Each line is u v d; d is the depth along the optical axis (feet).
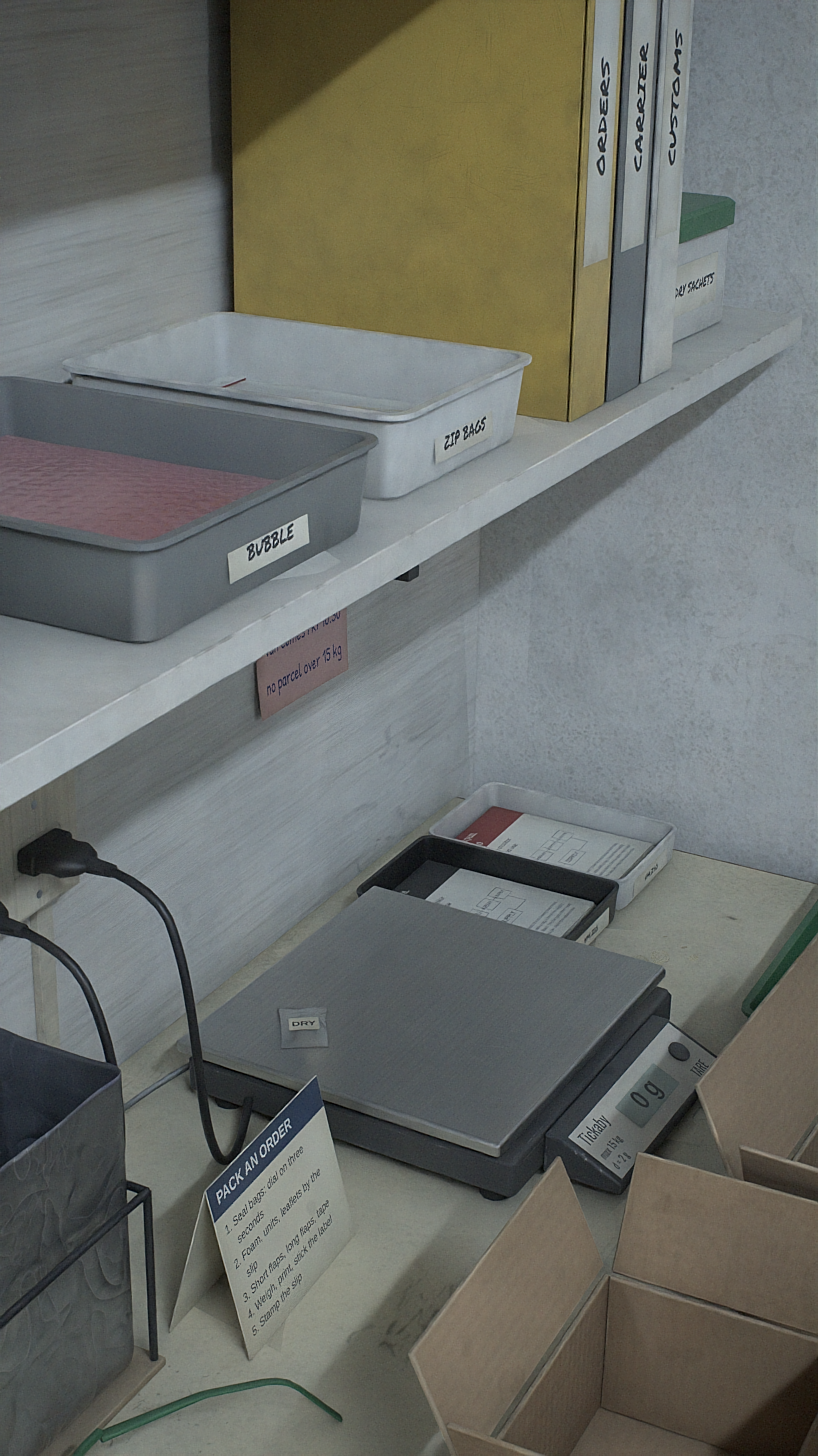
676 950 5.329
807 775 5.737
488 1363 3.297
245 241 4.411
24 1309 3.479
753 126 5.199
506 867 5.595
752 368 5.416
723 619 5.698
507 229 4.118
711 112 5.237
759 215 5.269
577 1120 4.416
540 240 4.093
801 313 5.304
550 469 3.987
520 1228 3.458
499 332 4.203
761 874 5.722
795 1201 3.537
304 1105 4.089
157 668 2.959
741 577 5.630
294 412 3.695
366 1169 4.445
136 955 4.785
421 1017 4.697
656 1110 4.533
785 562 5.555
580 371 4.187
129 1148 4.500
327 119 4.223
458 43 4.034
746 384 5.438
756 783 5.820
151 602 3.005
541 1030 4.655
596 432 4.150
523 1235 3.460
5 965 4.341
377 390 4.190
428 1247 4.204
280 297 4.417
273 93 4.260
